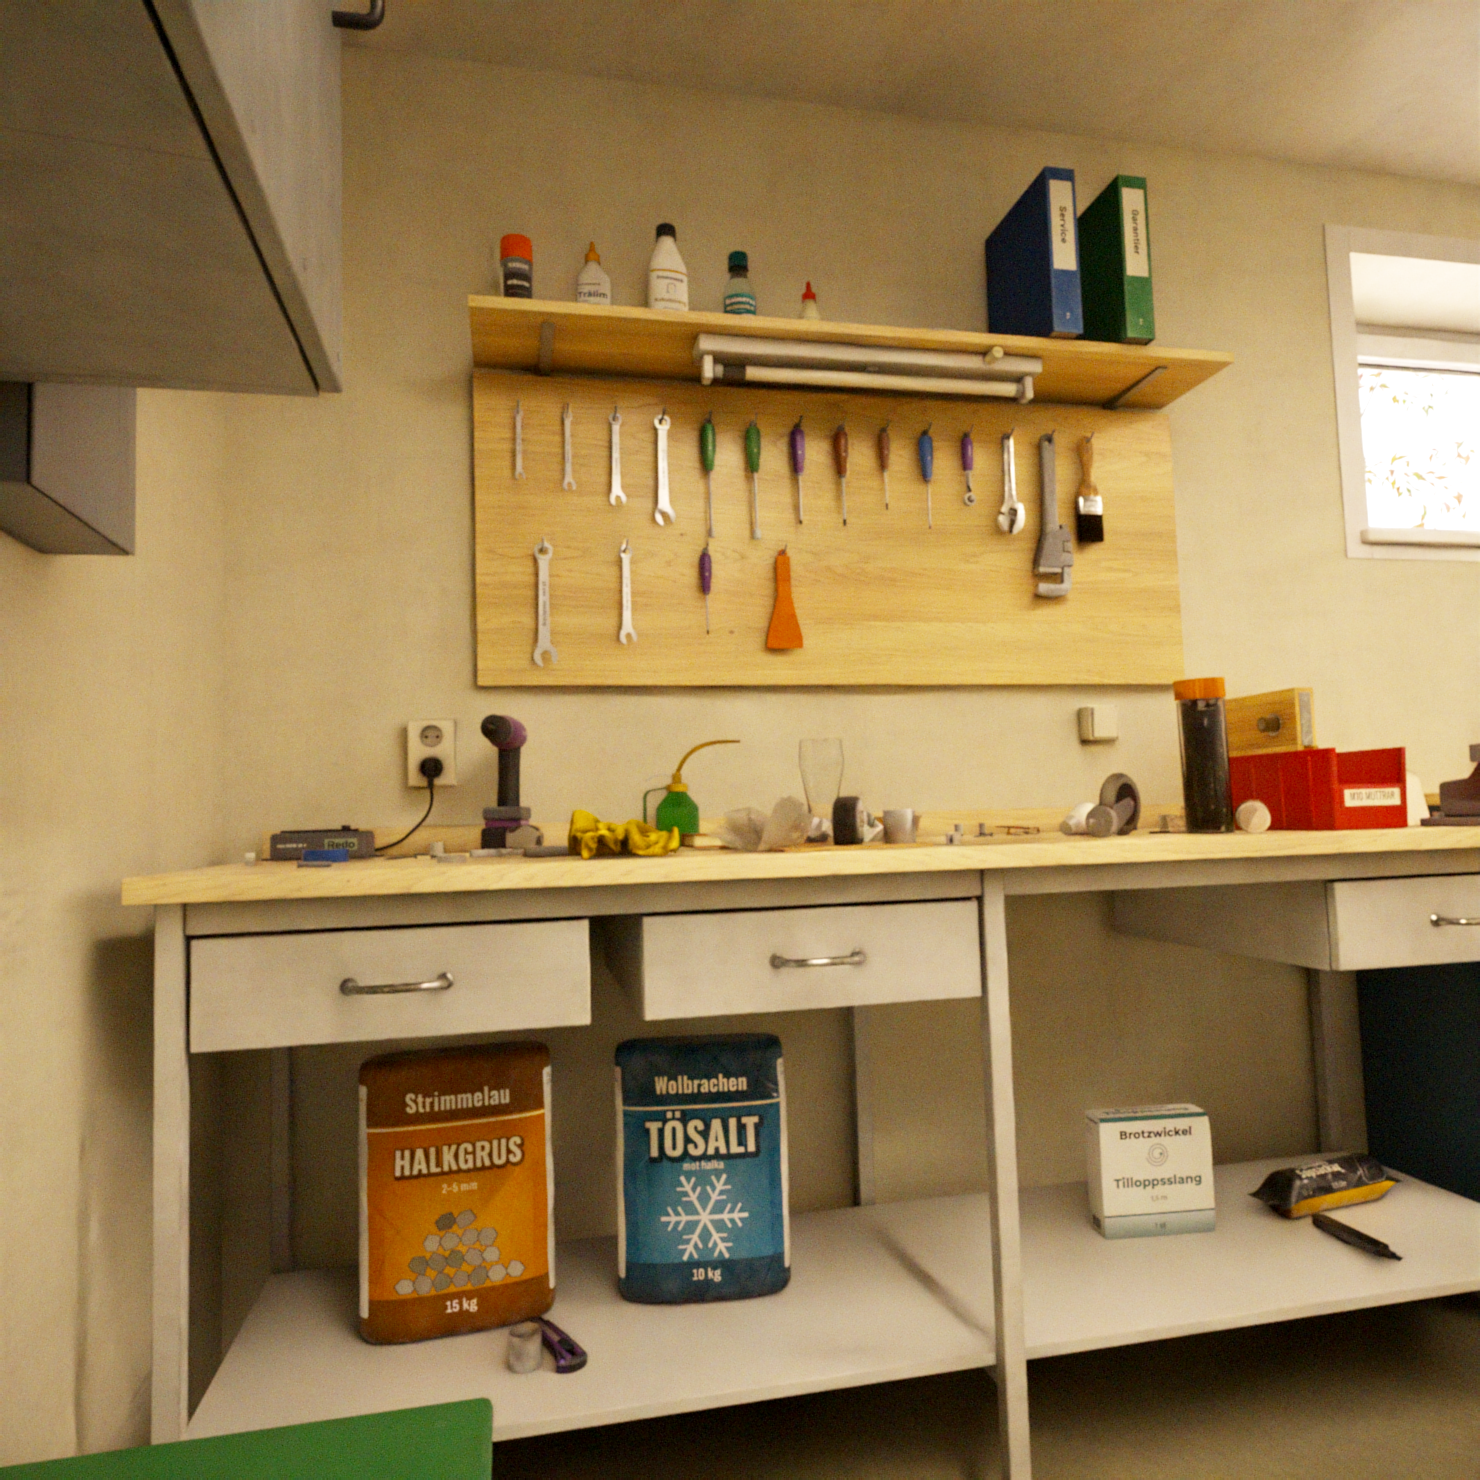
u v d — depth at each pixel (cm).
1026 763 214.2
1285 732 198.8
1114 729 214.0
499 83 200.8
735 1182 159.1
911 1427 162.0
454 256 196.6
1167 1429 159.5
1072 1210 190.0
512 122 200.8
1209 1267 164.8
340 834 170.9
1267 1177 186.1
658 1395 132.9
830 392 210.8
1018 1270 139.4
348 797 185.7
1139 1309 151.7
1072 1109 210.9
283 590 185.8
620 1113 161.0
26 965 107.4
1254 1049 220.7
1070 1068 211.4
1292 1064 222.3
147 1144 141.6
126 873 135.5
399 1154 149.6
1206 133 228.0
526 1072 156.7
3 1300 101.5
